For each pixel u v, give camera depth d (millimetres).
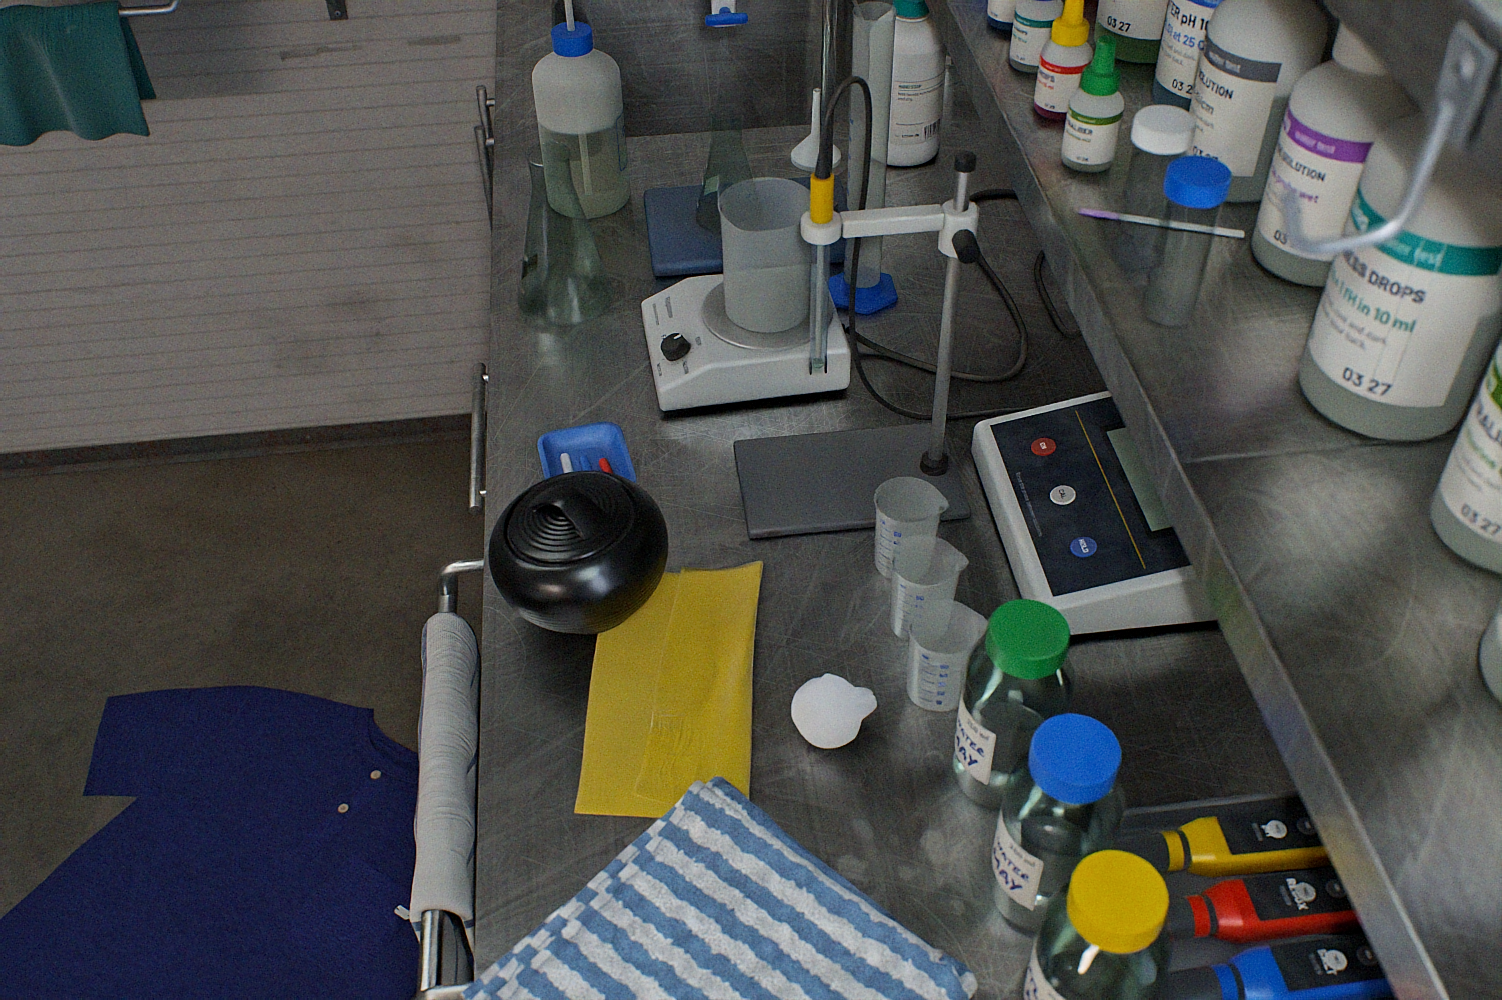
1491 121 329
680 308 1132
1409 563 606
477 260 2231
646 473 1051
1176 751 865
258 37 1944
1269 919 755
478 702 1045
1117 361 714
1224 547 614
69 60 1678
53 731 2004
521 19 1596
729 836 802
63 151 2023
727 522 1013
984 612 948
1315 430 669
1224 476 647
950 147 1384
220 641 2122
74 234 2115
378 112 2040
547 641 934
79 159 2034
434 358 2351
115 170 2053
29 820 1898
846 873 807
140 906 1800
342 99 2020
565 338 1170
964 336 1166
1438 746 538
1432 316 611
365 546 2262
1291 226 356
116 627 2144
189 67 1961
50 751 1979
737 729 868
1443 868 500
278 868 1837
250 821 1889
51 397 2311
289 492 2354
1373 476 646
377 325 2292
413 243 2196
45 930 1777
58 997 1713
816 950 755
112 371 2291
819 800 843
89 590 2199
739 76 1751
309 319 2268
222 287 2208
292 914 1789
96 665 2091
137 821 1890
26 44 1674
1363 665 566
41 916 1790
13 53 1669
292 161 2077
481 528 2288
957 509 1008
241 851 1856
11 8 1646
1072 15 842
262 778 1939
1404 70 363
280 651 2106
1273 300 743
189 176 2073
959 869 808
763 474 1037
